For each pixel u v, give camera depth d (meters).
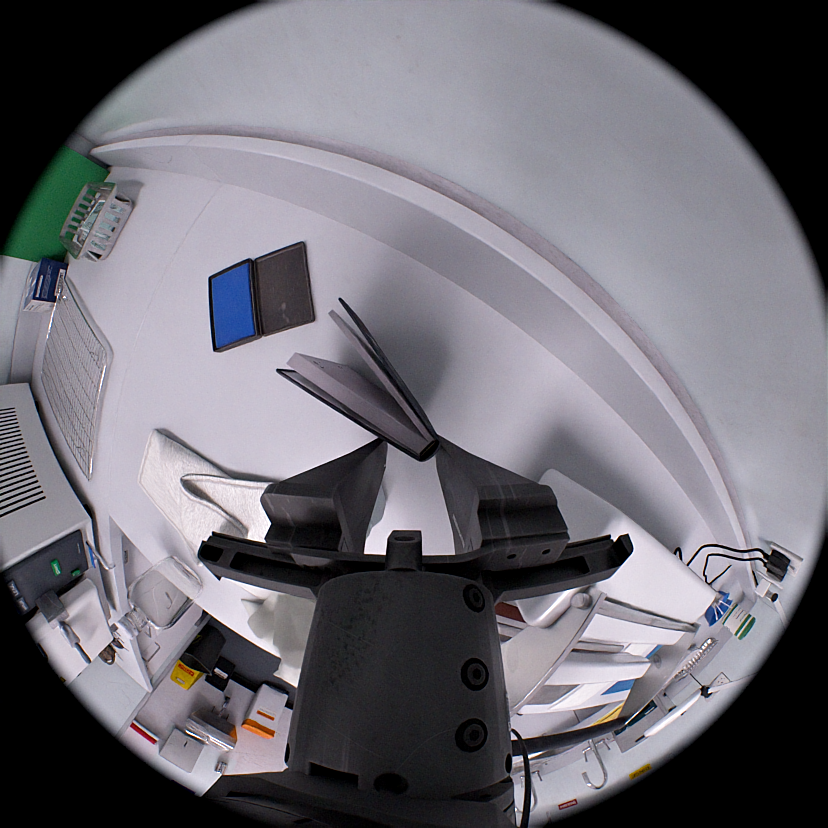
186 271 0.228
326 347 0.240
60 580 0.131
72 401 0.229
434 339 0.238
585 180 0.079
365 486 0.116
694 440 0.157
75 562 0.184
